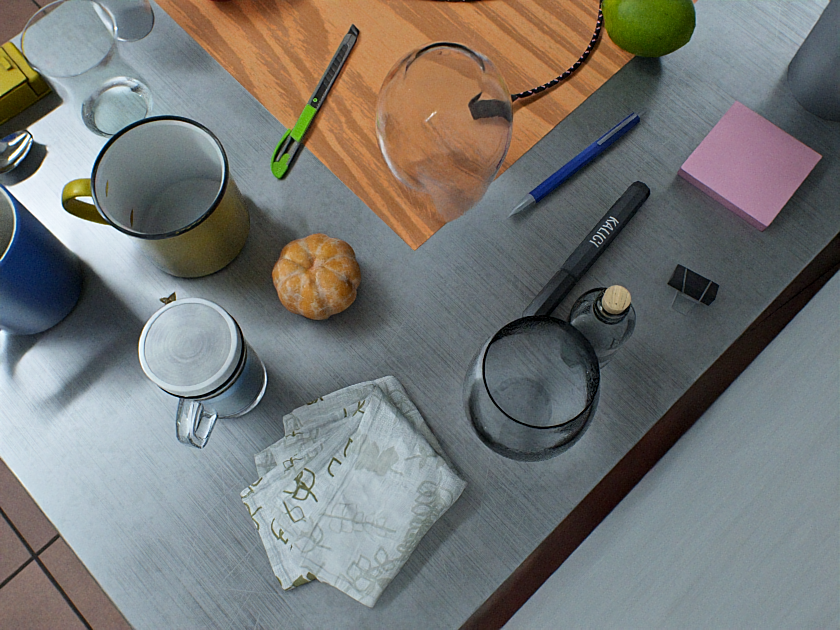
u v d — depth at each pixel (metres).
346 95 0.598
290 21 0.621
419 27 0.617
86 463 0.511
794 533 0.189
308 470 0.488
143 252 0.522
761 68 0.601
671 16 0.555
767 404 0.363
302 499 0.483
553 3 0.622
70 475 0.509
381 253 0.556
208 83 0.604
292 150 0.582
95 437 0.516
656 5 0.554
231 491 0.504
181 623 0.479
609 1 0.577
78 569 1.197
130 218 0.541
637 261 0.551
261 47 0.613
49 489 0.506
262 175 0.577
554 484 0.502
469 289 0.546
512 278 0.548
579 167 0.568
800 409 0.296
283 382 0.526
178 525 0.497
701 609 0.200
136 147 0.516
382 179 0.574
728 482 0.296
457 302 0.543
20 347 0.537
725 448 0.359
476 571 0.486
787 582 0.167
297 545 0.478
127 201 0.535
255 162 0.581
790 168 0.562
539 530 0.493
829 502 0.186
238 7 0.626
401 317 0.540
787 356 0.433
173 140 0.523
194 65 0.610
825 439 0.234
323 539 0.475
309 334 0.537
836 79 0.547
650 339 0.532
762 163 0.563
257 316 0.542
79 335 0.539
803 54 0.570
